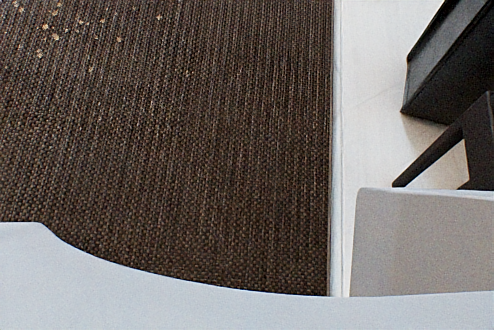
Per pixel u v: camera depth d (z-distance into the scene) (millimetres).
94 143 252
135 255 231
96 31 279
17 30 273
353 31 302
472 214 79
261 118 268
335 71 289
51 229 232
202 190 248
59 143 250
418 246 90
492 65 226
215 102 270
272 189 253
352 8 309
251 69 280
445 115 270
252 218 245
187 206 244
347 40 299
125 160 250
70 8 283
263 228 244
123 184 245
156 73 272
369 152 270
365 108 281
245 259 237
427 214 88
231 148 259
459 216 82
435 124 282
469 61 228
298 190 254
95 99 262
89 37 277
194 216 242
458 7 239
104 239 233
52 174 243
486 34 210
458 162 274
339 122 275
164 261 232
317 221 248
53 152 247
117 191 243
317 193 254
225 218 243
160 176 248
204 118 265
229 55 283
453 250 83
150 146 255
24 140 248
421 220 89
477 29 209
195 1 295
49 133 251
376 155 269
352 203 257
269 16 297
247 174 254
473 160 182
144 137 256
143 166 249
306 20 299
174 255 234
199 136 260
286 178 256
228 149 259
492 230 76
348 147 270
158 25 285
